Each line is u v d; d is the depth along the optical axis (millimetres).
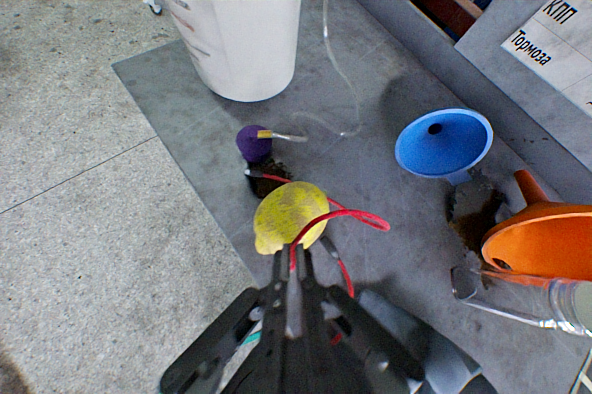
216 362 94
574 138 264
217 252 1052
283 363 89
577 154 270
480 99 323
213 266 1030
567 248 244
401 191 281
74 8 1397
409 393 85
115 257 987
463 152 260
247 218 243
